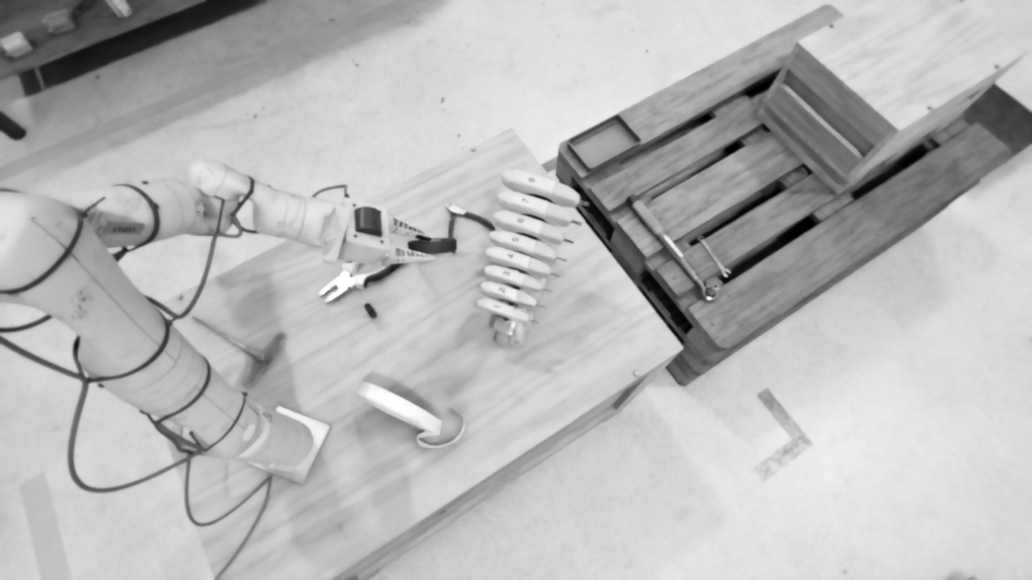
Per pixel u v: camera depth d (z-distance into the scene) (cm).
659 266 153.1
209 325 114.8
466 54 241.8
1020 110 217.1
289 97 232.1
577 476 168.8
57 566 159.3
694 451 171.7
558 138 222.5
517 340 113.9
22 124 226.8
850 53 142.6
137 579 157.9
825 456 170.9
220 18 251.8
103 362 52.5
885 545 160.5
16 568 159.2
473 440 105.8
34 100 232.1
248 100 231.5
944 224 205.0
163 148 221.4
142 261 200.3
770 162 164.8
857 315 190.2
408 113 228.2
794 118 158.1
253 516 100.4
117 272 50.4
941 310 190.8
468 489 102.2
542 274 100.5
